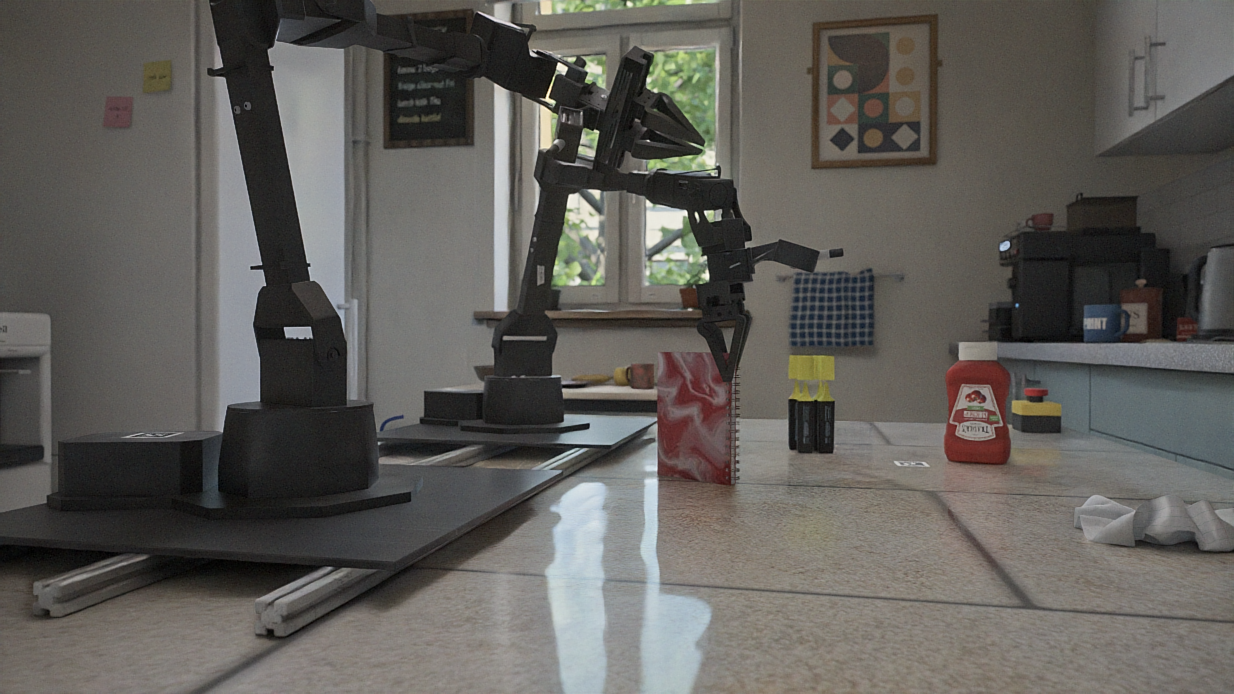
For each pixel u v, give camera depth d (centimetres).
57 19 207.6
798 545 67.7
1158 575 59.4
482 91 343.8
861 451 125.9
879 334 315.0
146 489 69.5
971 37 307.4
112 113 204.6
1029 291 259.7
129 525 62.3
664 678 40.9
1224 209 235.3
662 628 48.0
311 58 239.4
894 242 313.5
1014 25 304.5
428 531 60.7
